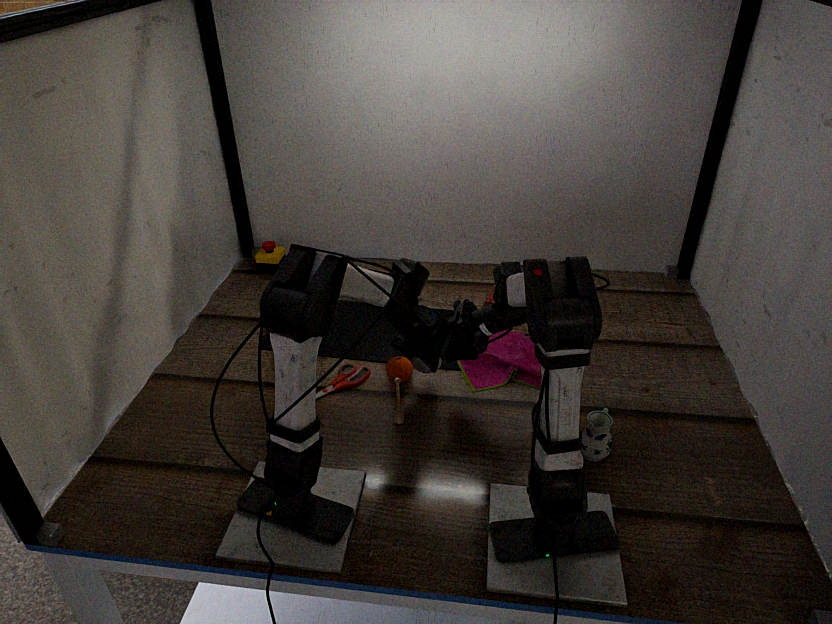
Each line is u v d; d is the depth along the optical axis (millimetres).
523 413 1271
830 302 1001
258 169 1753
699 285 1637
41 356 1062
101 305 1211
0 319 964
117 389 1287
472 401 1306
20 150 990
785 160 1184
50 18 995
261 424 1263
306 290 885
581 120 1551
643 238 1700
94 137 1166
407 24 1488
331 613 1600
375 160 1691
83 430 1180
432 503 1084
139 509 1089
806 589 931
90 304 1182
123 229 1273
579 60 1475
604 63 1474
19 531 1016
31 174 1017
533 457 832
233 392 1350
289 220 1822
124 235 1278
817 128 1071
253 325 1569
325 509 1052
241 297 1685
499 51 1492
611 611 910
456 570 973
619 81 1491
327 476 1127
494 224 1742
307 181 1751
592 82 1500
